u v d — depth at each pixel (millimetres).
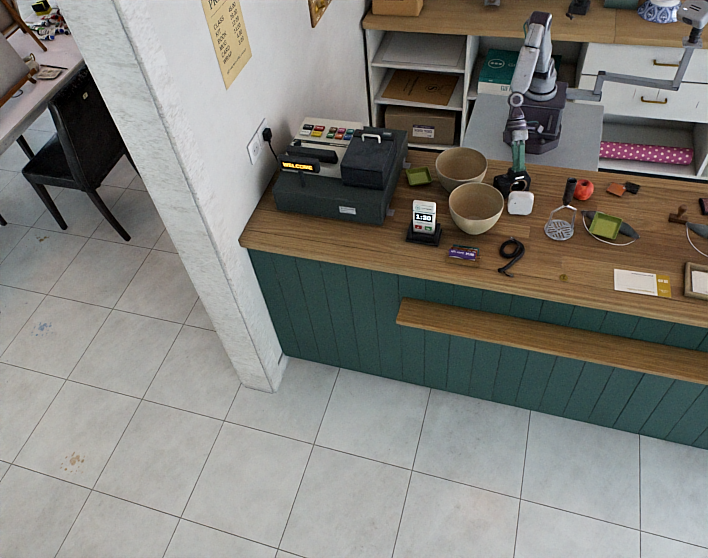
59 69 3321
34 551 2381
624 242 1901
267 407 2680
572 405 2330
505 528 2251
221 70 1782
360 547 2262
